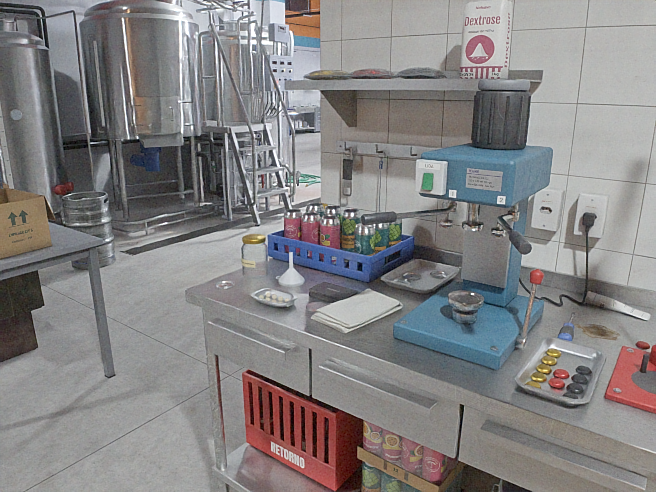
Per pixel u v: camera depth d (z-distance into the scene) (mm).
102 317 2511
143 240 5022
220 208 6375
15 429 2184
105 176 6622
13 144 4596
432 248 1733
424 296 1456
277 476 1670
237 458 1753
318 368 1258
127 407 2362
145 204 6612
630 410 923
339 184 1926
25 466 1963
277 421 1682
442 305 1297
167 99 5254
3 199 2431
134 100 5130
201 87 5523
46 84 4805
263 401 1701
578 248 1460
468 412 1026
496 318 1221
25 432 2167
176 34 5183
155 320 3272
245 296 1457
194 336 3062
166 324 3217
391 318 1317
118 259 4455
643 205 1331
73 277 4020
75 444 2101
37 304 2641
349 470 1644
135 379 2597
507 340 1113
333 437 1537
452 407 1047
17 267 2141
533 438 945
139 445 2105
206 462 2013
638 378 1002
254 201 5415
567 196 1445
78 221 4070
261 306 1389
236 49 6255
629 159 1326
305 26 16808
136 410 2341
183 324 3219
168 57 5172
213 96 6465
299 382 1313
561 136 1416
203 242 4955
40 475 1918
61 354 2834
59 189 5007
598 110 1343
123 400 2416
